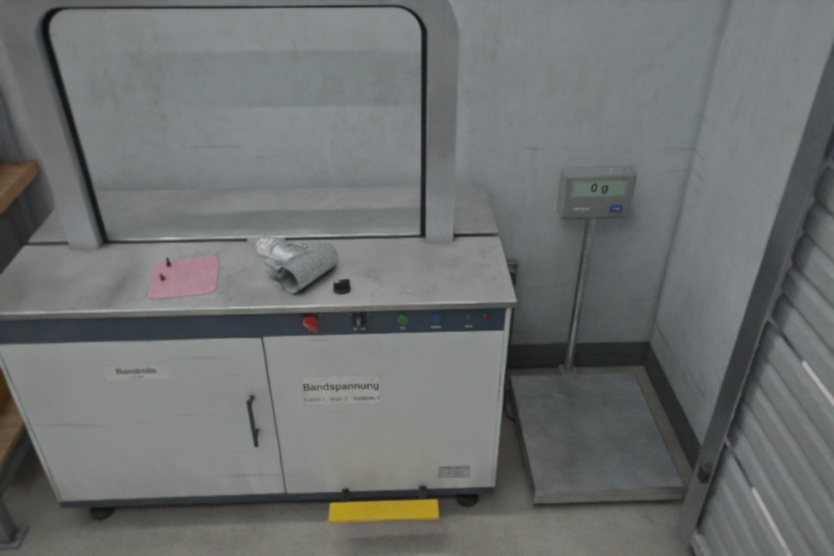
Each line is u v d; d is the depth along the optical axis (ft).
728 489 6.020
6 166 6.891
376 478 6.622
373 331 5.656
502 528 6.874
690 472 7.451
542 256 7.894
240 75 6.641
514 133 7.069
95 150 6.997
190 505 7.103
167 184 7.228
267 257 6.014
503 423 8.034
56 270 5.847
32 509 7.072
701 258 7.122
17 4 4.998
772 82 5.750
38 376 5.766
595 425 7.647
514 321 8.387
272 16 6.359
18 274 5.798
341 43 6.514
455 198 6.913
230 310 5.426
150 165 7.106
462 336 5.721
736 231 6.392
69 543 6.747
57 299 5.506
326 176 7.248
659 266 8.031
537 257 7.898
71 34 6.381
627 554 6.640
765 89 5.857
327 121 6.923
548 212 7.585
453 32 5.217
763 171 5.912
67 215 5.924
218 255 6.041
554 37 6.561
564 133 7.091
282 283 5.605
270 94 6.752
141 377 5.814
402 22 6.432
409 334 5.688
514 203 7.508
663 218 7.684
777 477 5.290
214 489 6.605
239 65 6.589
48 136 5.538
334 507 6.438
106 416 6.040
